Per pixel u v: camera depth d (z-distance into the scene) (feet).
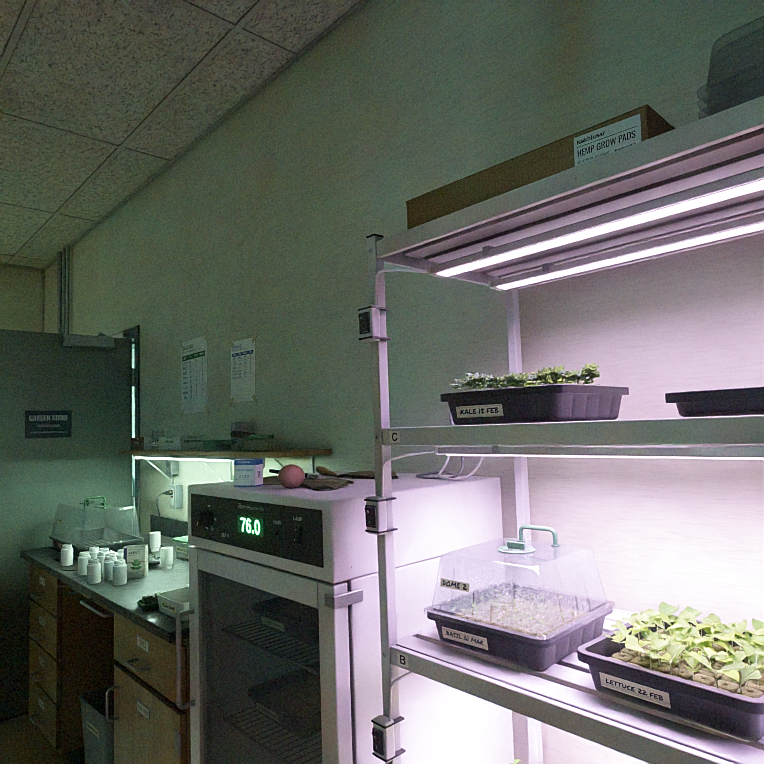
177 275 10.618
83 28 7.251
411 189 6.331
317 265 7.533
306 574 4.087
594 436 2.810
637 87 4.559
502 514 5.367
